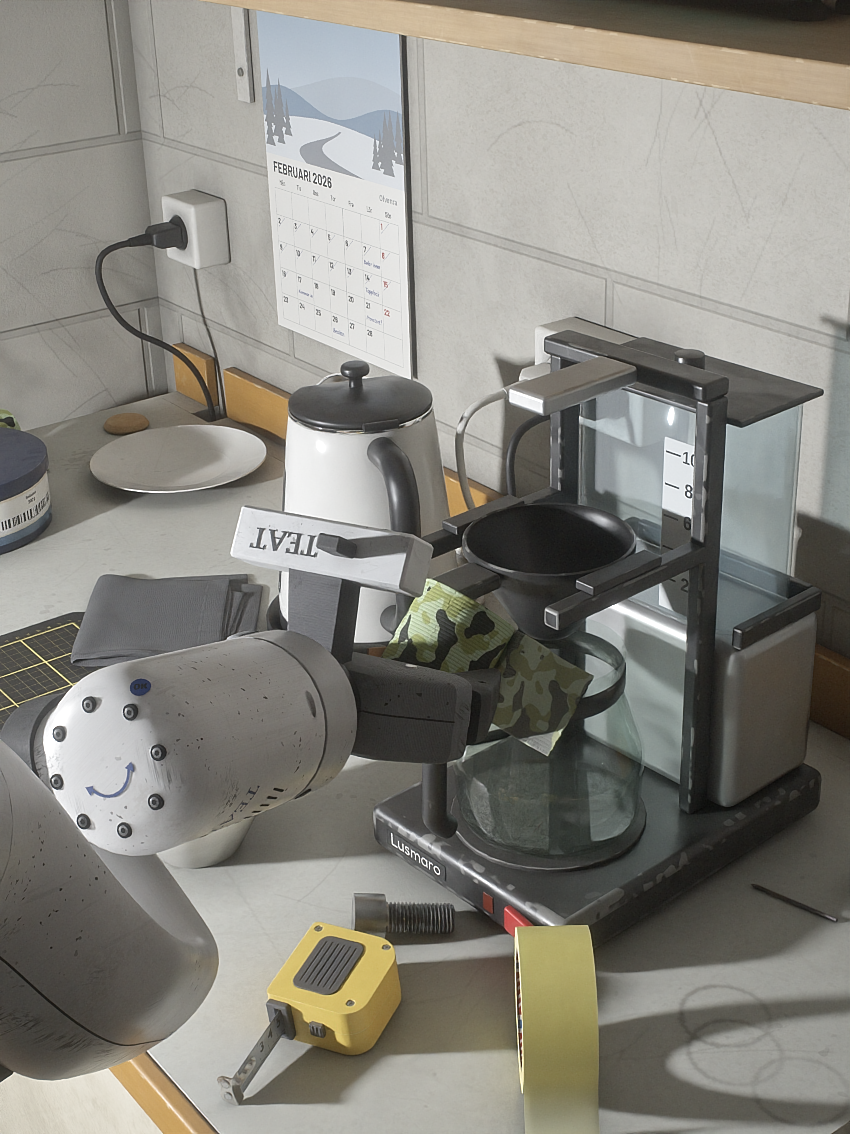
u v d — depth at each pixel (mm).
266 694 671
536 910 1032
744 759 1104
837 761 1242
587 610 970
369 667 764
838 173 1140
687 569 1023
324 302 1705
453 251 1517
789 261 1198
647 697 1138
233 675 663
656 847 1084
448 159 1484
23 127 1848
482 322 1513
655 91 1256
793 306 1207
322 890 1120
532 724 895
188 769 618
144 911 587
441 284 1547
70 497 1739
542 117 1367
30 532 1635
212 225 1822
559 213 1385
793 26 935
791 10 954
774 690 1102
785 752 1136
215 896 1117
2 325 1912
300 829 1184
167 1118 952
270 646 708
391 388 1353
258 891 1121
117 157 1928
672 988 1020
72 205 1914
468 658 868
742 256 1233
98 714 627
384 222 1578
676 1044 976
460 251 1509
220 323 1915
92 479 1781
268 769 664
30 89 1838
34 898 543
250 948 1067
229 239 1842
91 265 1954
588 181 1345
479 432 1566
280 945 1069
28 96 1839
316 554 749
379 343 1644
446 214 1510
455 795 1146
